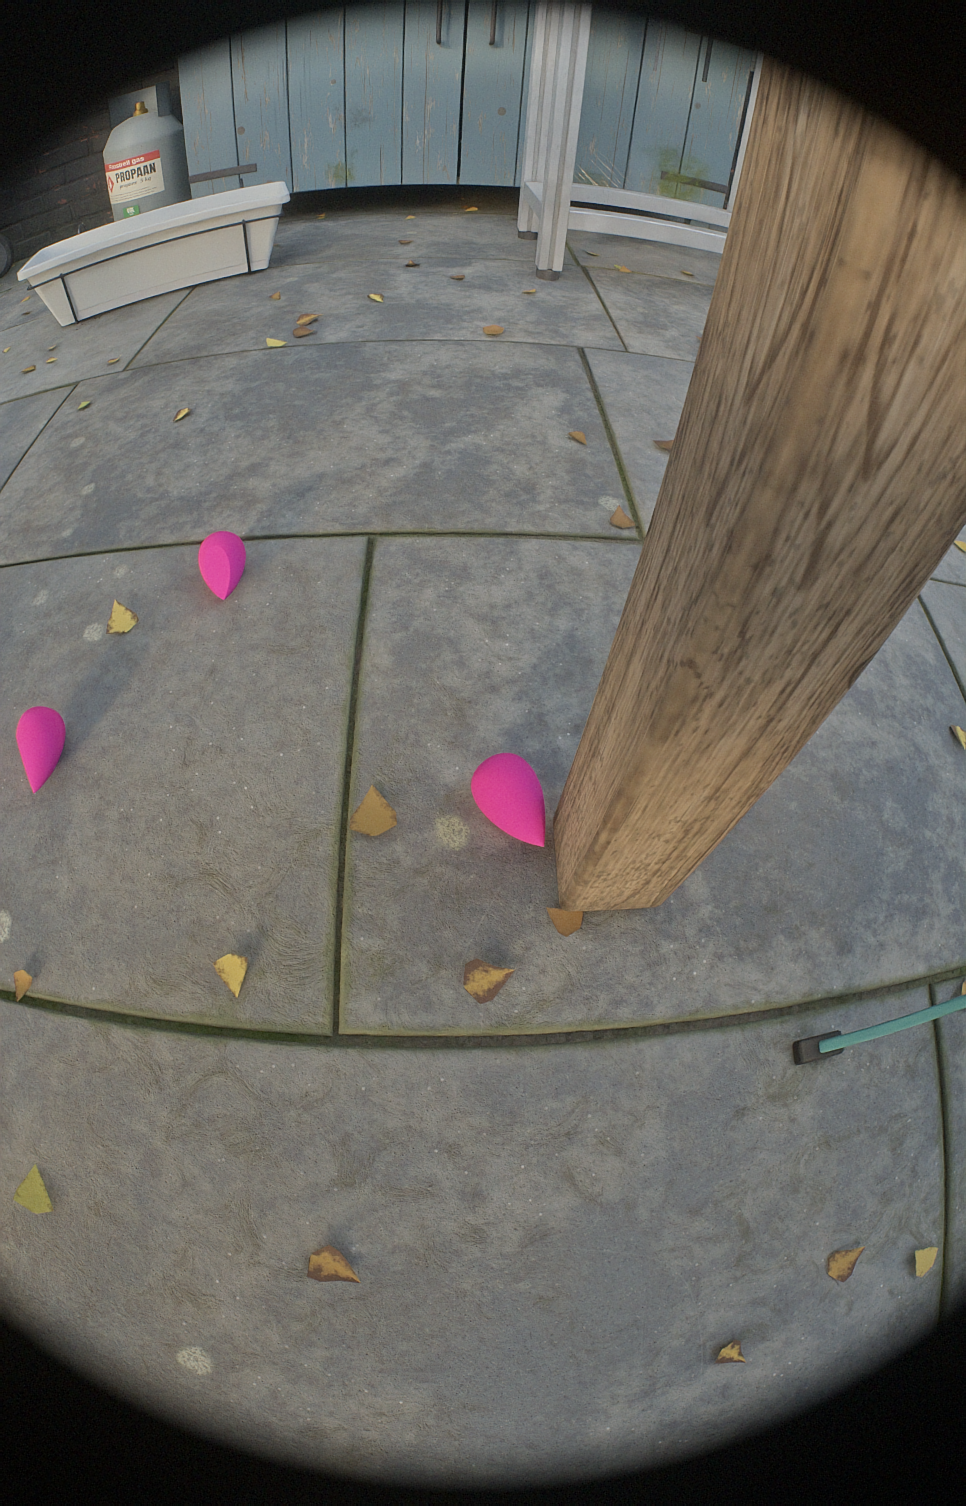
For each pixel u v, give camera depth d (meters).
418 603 0.506
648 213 1.310
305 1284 0.264
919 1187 0.286
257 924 0.375
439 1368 0.240
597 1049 0.345
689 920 0.387
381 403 0.659
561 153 0.697
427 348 0.736
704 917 0.388
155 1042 0.330
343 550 0.534
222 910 0.378
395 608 0.503
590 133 0.916
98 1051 0.322
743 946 0.378
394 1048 0.343
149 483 0.585
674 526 0.187
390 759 0.436
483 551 0.539
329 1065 0.334
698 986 0.365
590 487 0.594
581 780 0.329
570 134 0.662
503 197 1.282
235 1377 0.223
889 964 0.370
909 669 0.505
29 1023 0.324
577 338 0.775
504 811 0.386
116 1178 0.283
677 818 0.272
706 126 0.861
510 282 0.888
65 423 0.662
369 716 0.452
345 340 0.750
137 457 0.611
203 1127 0.308
